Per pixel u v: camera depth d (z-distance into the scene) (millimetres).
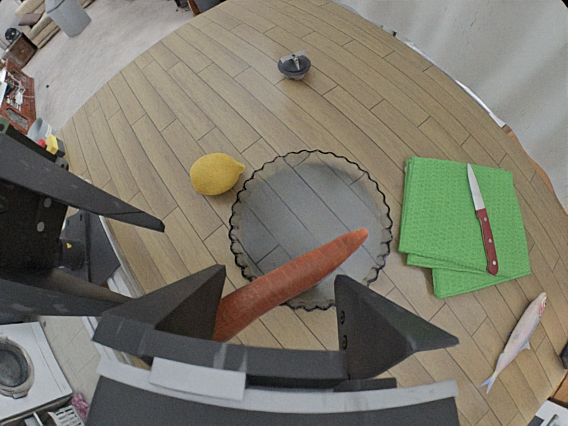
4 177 64
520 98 350
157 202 471
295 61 457
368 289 120
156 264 443
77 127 562
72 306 89
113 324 57
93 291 109
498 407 305
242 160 471
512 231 354
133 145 512
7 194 73
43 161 78
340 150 456
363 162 446
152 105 534
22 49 2267
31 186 75
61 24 2041
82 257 397
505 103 392
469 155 428
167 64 566
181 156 488
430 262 375
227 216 449
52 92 2018
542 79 273
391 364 68
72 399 1180
